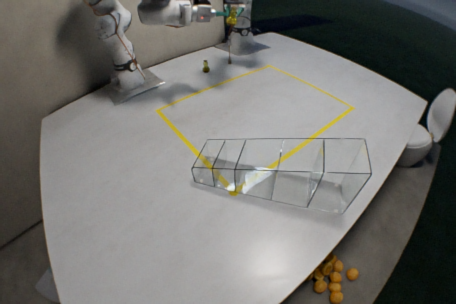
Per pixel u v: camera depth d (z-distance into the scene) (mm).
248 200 565
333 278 969
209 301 396
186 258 463
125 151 710
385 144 687
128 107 902
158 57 1255
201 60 1209
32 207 1162
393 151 661
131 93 971
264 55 1235
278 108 841
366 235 1157
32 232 1201
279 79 1012
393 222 1189
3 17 535
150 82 1033
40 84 859
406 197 1306
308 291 979
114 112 884
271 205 552
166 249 478
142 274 435
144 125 803
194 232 508
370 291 923
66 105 982
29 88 824
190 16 583
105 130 799
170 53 1291
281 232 499
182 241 492
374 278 969
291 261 448
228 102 880
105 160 684
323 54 1271
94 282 412
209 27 1345
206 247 481
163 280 427
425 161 1527
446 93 1050
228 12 672
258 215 534
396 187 1375
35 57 766
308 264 439
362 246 1113
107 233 503
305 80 1006
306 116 803
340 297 898
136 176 633
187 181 615
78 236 493
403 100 902
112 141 750
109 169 656
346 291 949
